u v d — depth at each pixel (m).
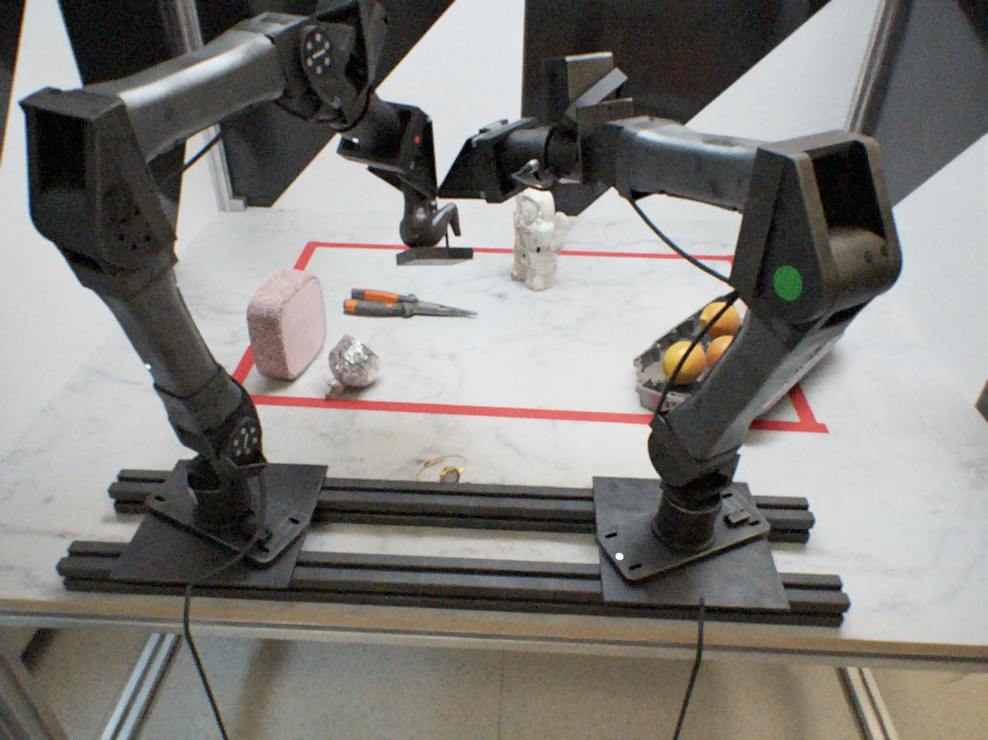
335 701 1.540
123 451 0.998
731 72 1.474
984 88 1.105
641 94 1.507
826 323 0.570
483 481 0.958
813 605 0.761
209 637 1.662
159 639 1.404
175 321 0.659
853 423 1.065
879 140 1.425
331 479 0.899
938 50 1.232
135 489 0.881
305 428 1.042
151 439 1.019
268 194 1.670
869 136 1.467
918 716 1.526
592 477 0.899
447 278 1.417
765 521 0.828
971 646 0.768
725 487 0.779
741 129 1.537
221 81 0.625
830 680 1.591
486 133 0.819
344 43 0.725
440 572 0.793
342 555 0.802
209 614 0.799
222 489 0.780
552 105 0.755
